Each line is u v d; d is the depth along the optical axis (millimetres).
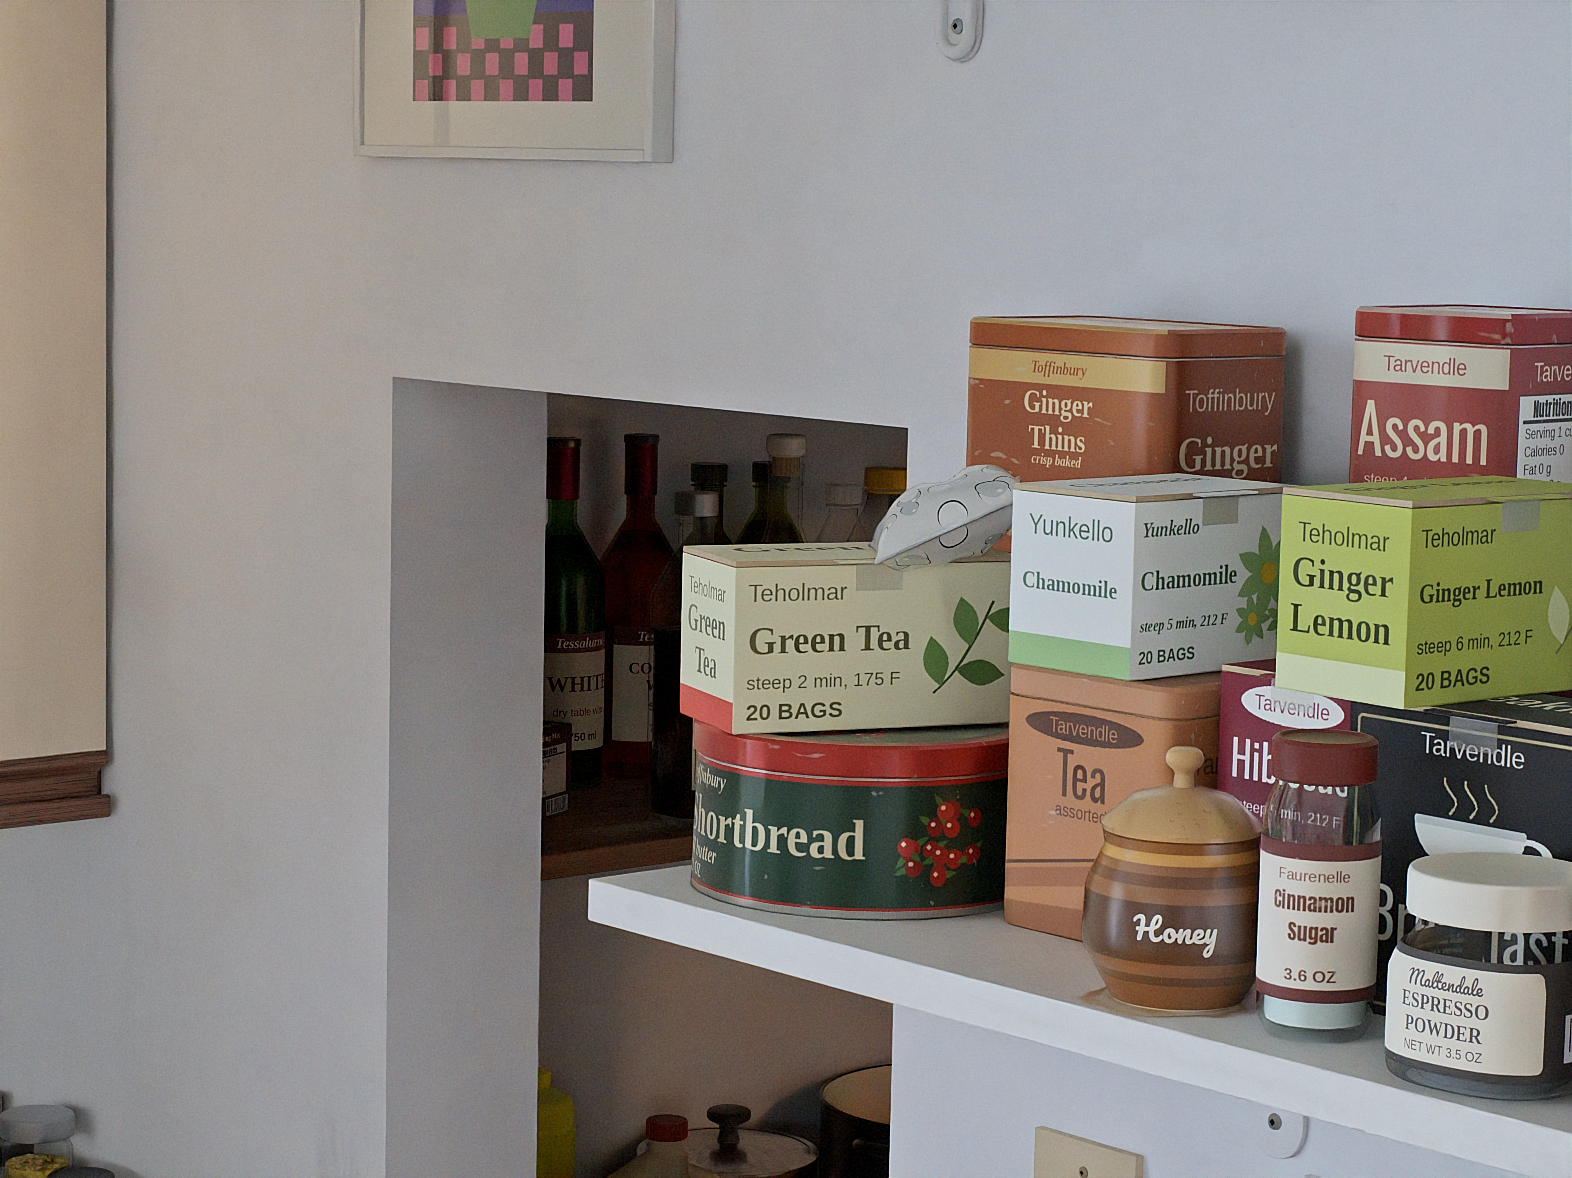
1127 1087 1794
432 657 2273
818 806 1543
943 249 1858
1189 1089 1763
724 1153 3208
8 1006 2643
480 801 2310
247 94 2335
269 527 2345
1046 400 1668
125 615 2487
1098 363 1641
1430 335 1501
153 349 2439
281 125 2308
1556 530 1399
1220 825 1379
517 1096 2354
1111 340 1634
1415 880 1284
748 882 1562
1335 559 1375
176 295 2414
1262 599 1534
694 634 1597
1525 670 1395
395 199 2218
